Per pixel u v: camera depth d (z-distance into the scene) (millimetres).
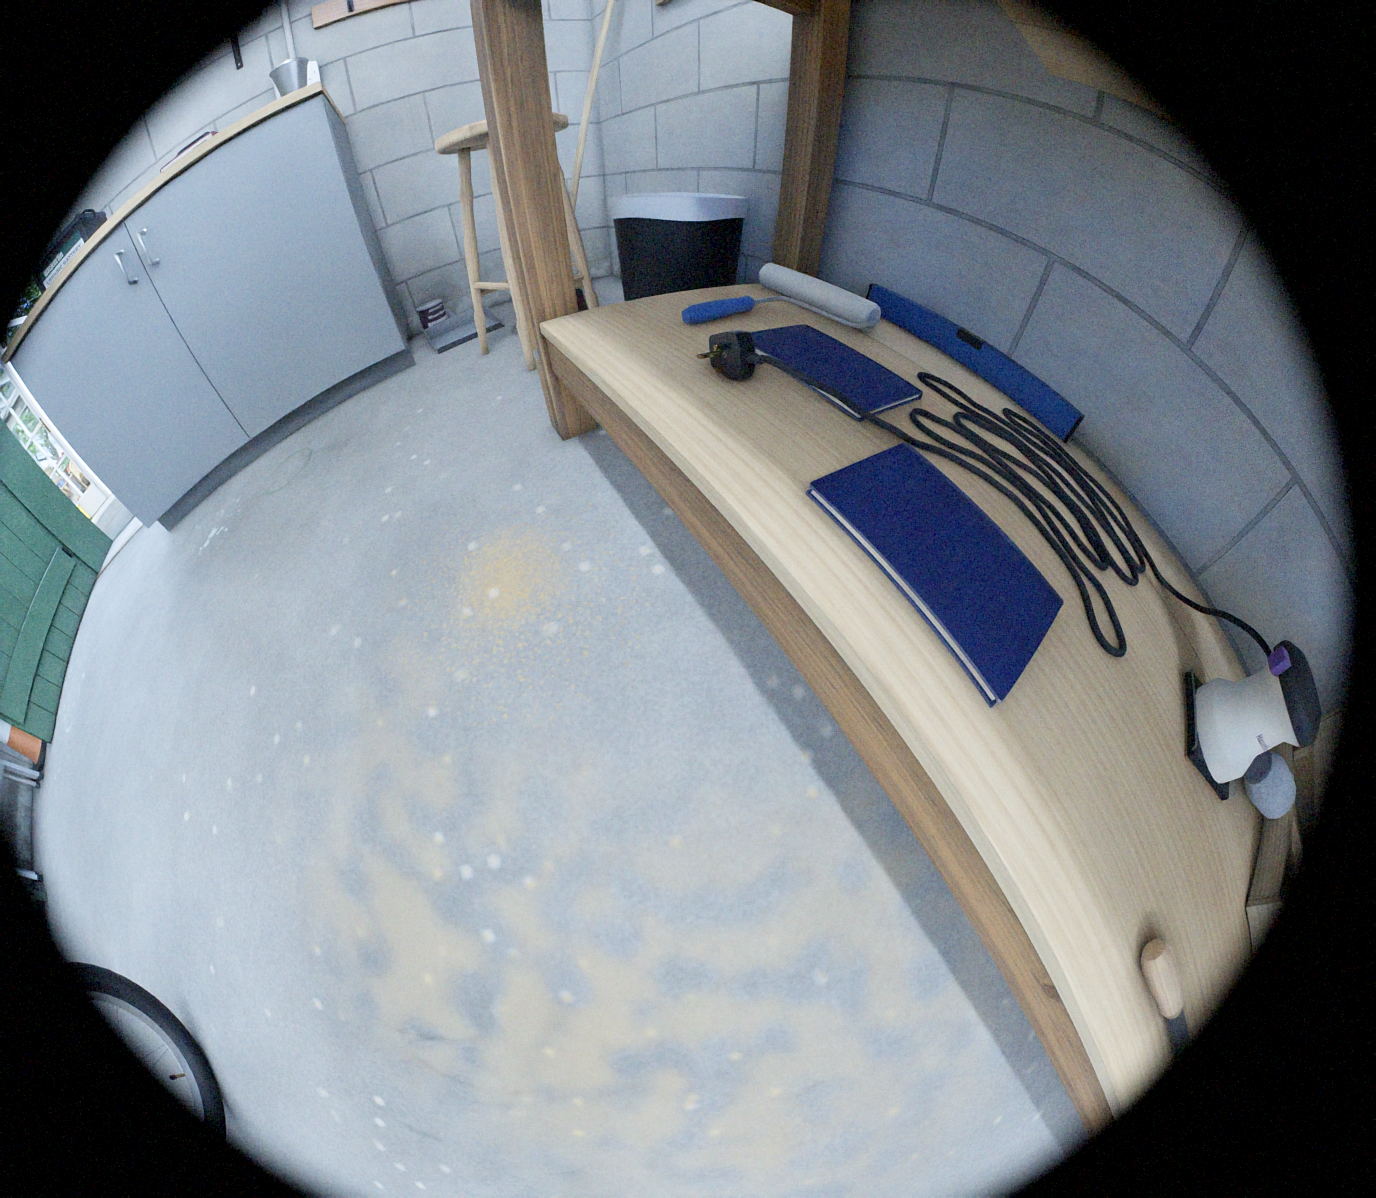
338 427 792
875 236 455
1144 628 184
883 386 334
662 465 339
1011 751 156
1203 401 131
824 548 234
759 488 263
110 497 1147
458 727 396
